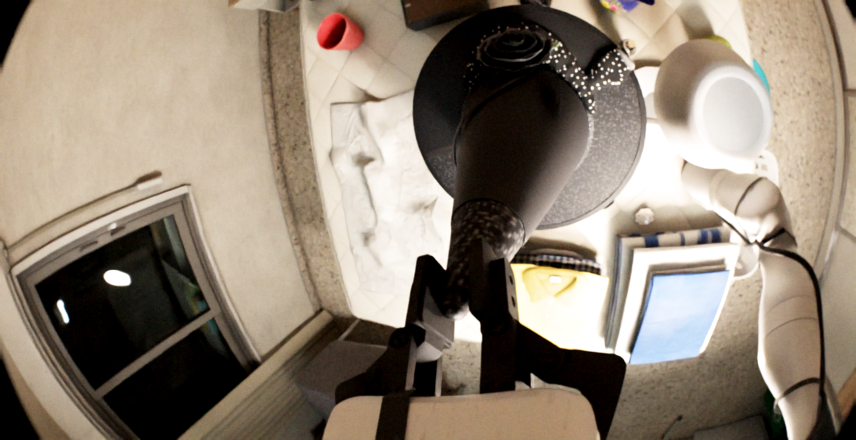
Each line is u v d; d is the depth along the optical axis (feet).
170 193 3.279
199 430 2.797
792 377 0.220
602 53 1.028
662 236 1.697
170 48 2.799
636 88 1.040
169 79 2.975
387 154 2.403
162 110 2.992
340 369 4.494
